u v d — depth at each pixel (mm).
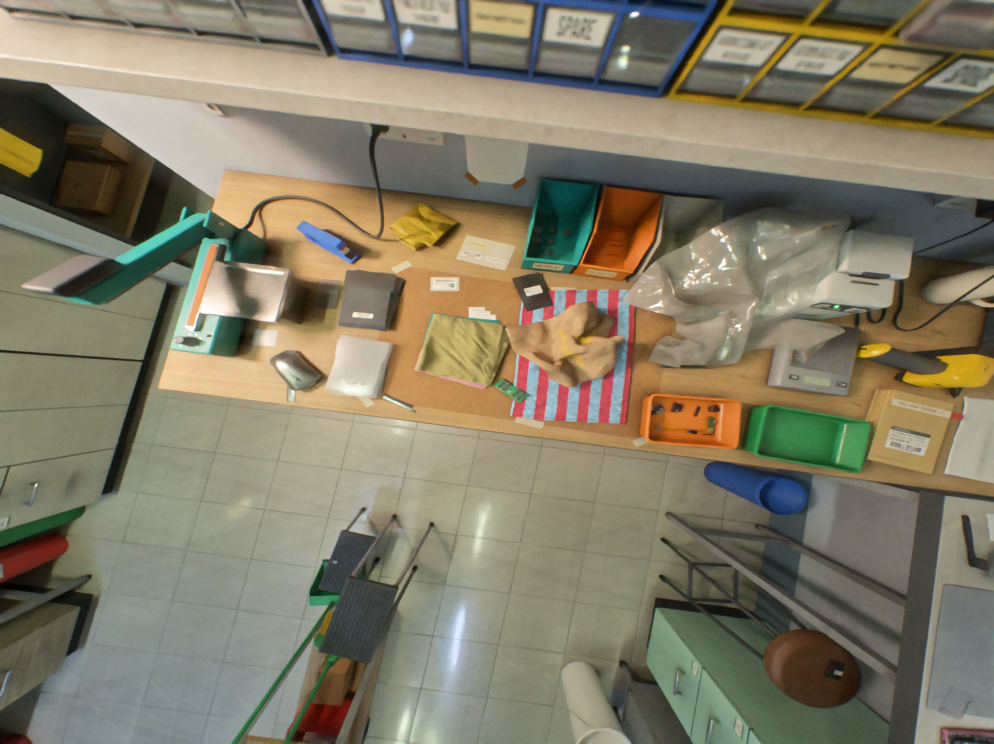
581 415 421
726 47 160
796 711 837
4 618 1035
